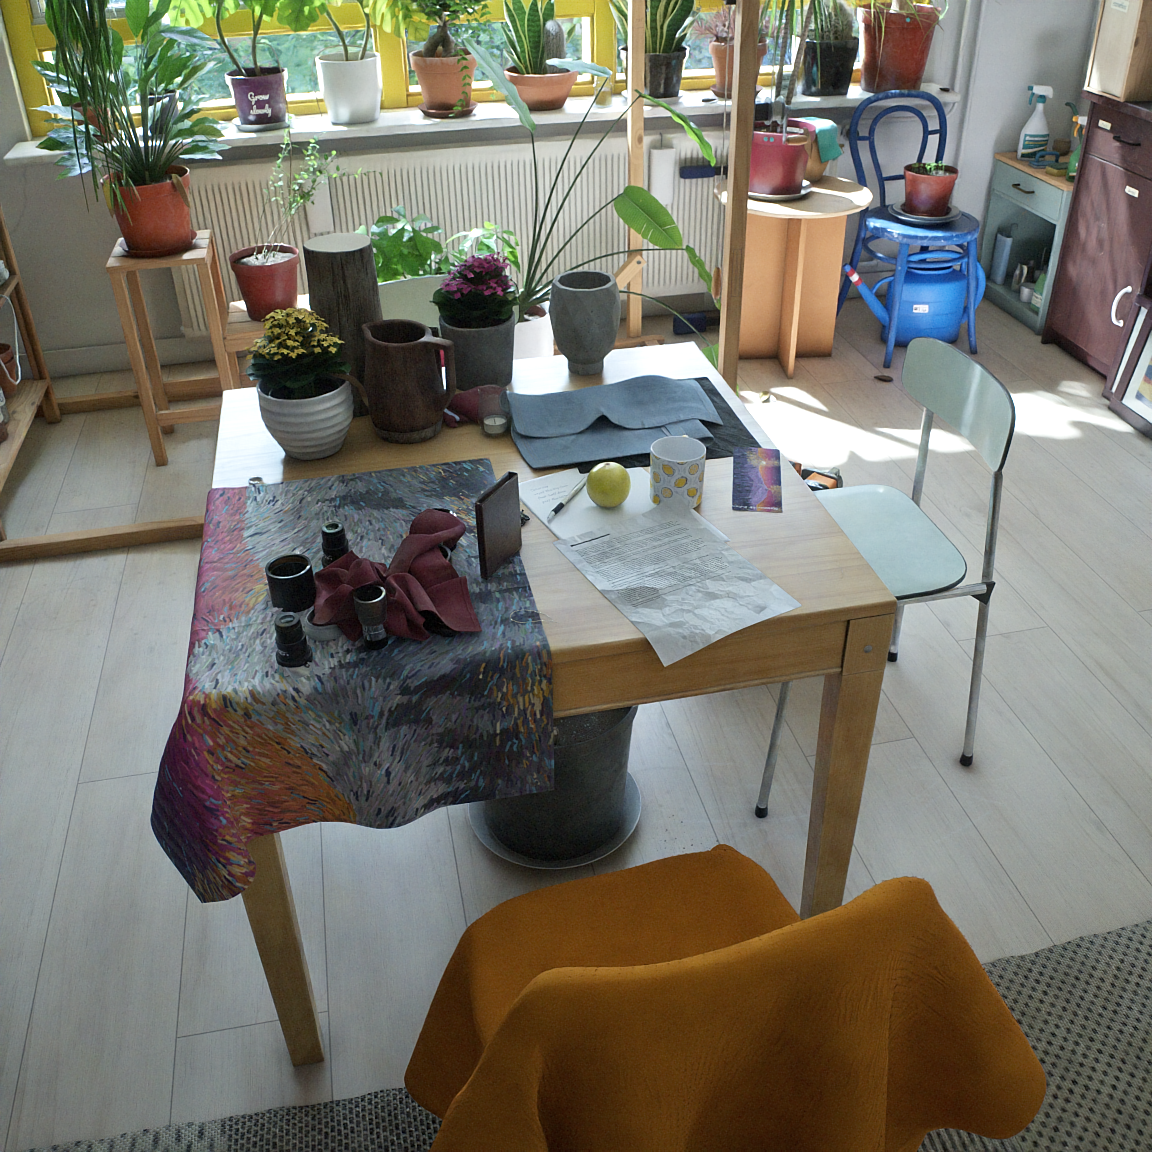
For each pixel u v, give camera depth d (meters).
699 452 1.641
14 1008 1.796
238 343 3.214
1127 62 3.325
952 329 4.021
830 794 1.625
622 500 1.627
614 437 1.826
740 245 2.846
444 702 1.363
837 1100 0.999
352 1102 1.655
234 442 1.844
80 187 3.624
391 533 1.595
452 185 3.765
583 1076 0.942
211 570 1.518
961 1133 1.596
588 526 1.603
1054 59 4.098
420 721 1.372
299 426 1.720
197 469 3.342
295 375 1.723
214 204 3.632
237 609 1.445
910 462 3.309
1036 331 4.121
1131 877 1.992
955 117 4.144
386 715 1.347
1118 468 3.265
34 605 2.762
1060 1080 1.660
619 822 2.118
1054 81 4.146
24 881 2.023
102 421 3.632
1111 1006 1.764
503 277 1.955
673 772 2.244
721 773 2.239
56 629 2.676
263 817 1.409
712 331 4.182
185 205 3.054
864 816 2.134
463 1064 1.406
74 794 2.210
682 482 1.603
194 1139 1.605
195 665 1.345
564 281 2.011
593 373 2.045
